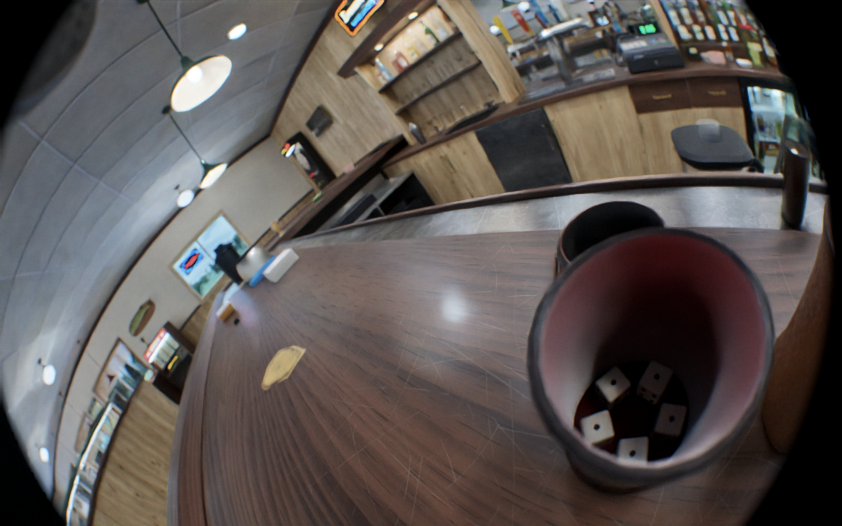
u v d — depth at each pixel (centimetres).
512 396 15.2
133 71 73.6
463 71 178.7
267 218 528.7
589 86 104.9
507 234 28.8
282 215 548.0
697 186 16.4
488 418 15.0
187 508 17.0
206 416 40.3
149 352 325.6
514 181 194.3
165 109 145.3
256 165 503.0
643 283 7.5
